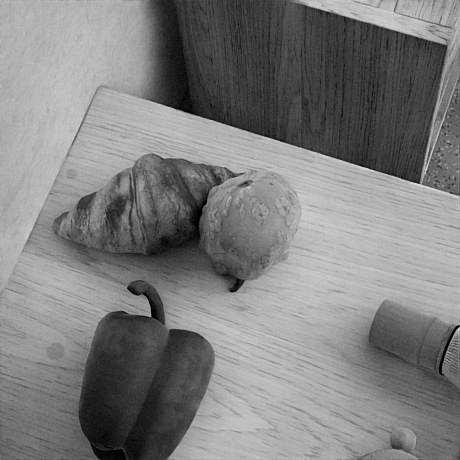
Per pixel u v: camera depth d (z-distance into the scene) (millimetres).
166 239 785
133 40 1302
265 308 788
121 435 703
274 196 739
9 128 1050
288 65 1356
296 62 1344
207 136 840
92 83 1218
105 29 1207
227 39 1354
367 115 1391
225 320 787
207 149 836
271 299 791
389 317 750
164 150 838
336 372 769
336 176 823
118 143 842
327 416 758
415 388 763
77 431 763
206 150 836
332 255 801
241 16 1301
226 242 745
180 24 1363
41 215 823
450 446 747
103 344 710
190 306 792
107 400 701
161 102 1477
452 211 809
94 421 703
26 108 1073
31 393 774
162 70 1440
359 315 783
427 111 1336
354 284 792
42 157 1146
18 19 1001
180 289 797
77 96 1188
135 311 792
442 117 1597
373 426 755
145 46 1349
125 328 710
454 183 1636
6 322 794
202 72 1443
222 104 1497
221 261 758
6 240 1123
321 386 766
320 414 759
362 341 776
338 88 1361
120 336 707
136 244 792
